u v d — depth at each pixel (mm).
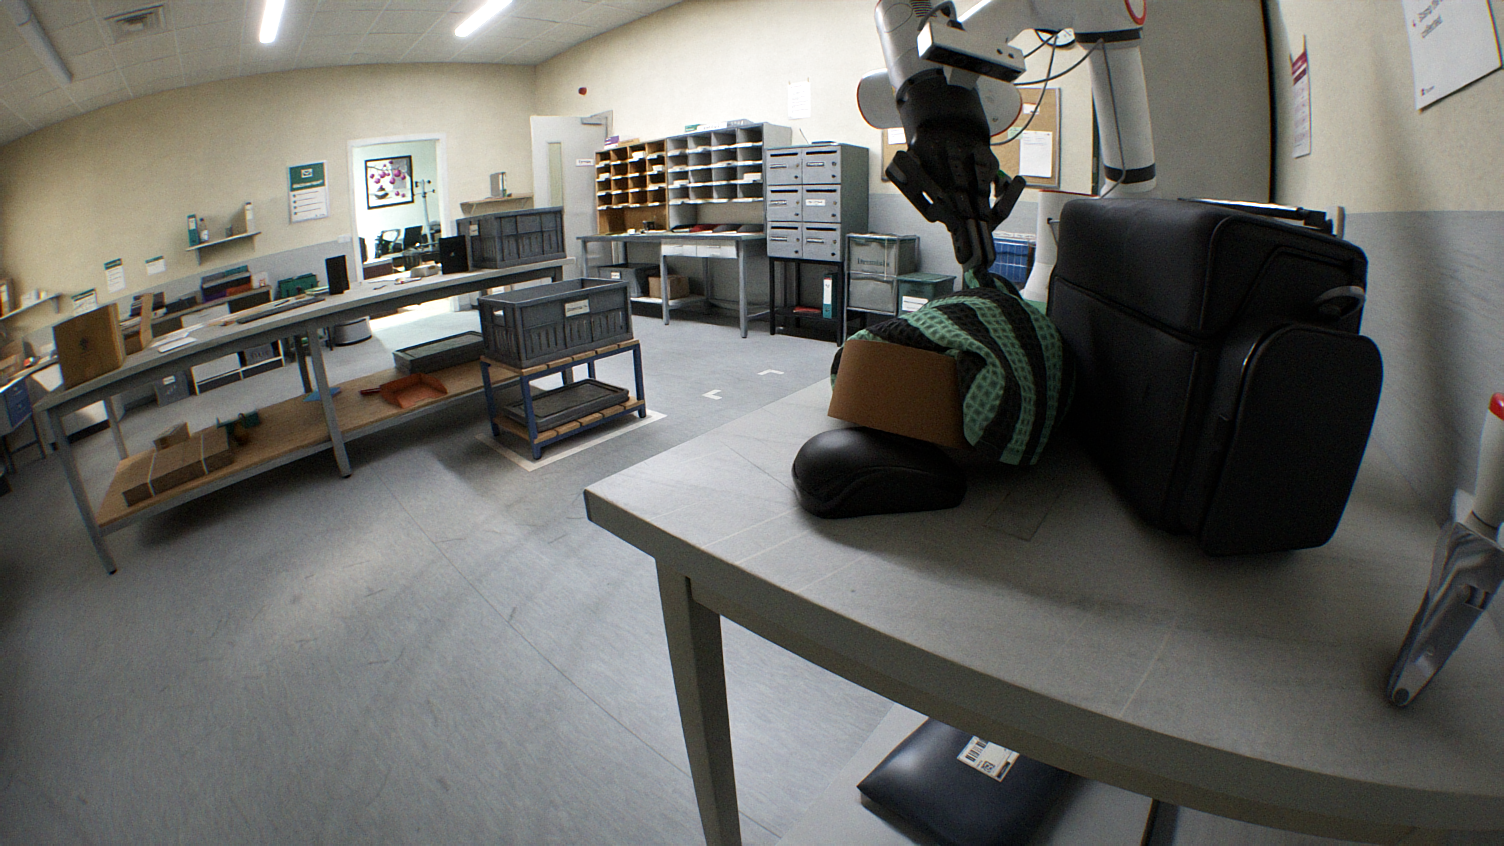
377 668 1117
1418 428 277
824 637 240
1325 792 101
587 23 4643
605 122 5352
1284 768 114
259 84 3395
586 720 1067
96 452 2119
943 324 323
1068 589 232
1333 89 464
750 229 4402
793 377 3340
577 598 1467
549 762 949
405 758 886
